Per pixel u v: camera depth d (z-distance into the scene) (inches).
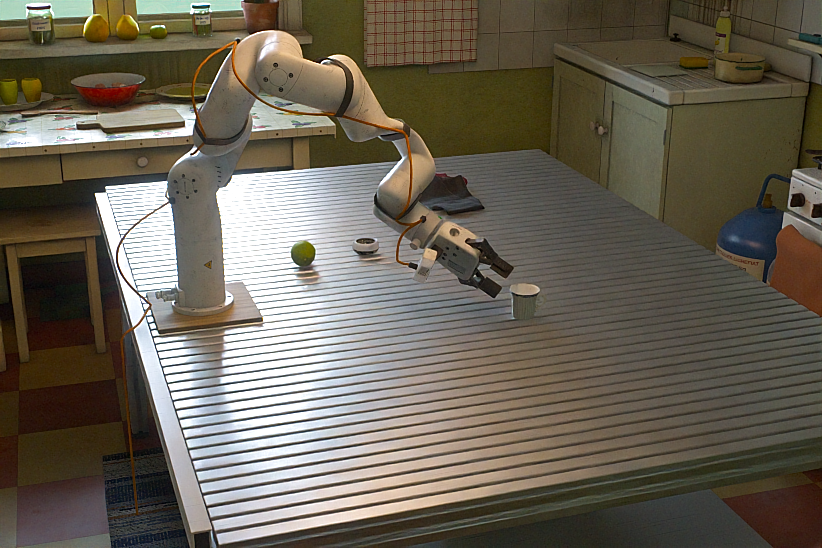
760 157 160.75
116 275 104.21
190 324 90.13
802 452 75.14
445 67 185.09
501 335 89.36
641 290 98.05
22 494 123.69
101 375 150.33
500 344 87.86
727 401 79.25
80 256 178.86
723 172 159.85
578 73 179.19
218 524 65.20
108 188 124.94
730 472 74.30
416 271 91.93
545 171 131.48
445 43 180.37
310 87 83.01
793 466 75.31
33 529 117.57
